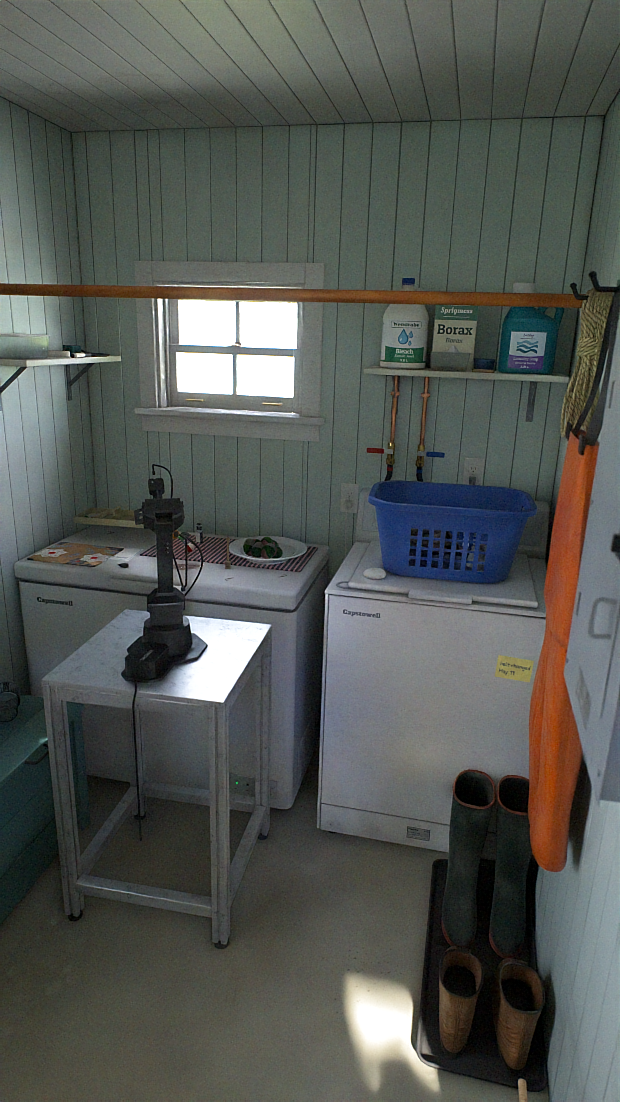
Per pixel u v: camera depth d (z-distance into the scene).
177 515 1.683
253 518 2.792
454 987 1.764
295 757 2.395
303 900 2.069
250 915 2.009
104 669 1.798
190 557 2.444
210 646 1.948
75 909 1.952
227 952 1.887
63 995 1.751
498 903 1.960
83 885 1.922
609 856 1.235
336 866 2.205
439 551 2.061
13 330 2.307
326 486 2.685
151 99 2.128
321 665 2.720
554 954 1.645
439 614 2.002
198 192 2.472
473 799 2.086
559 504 1.445
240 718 2.332
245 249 2.493
